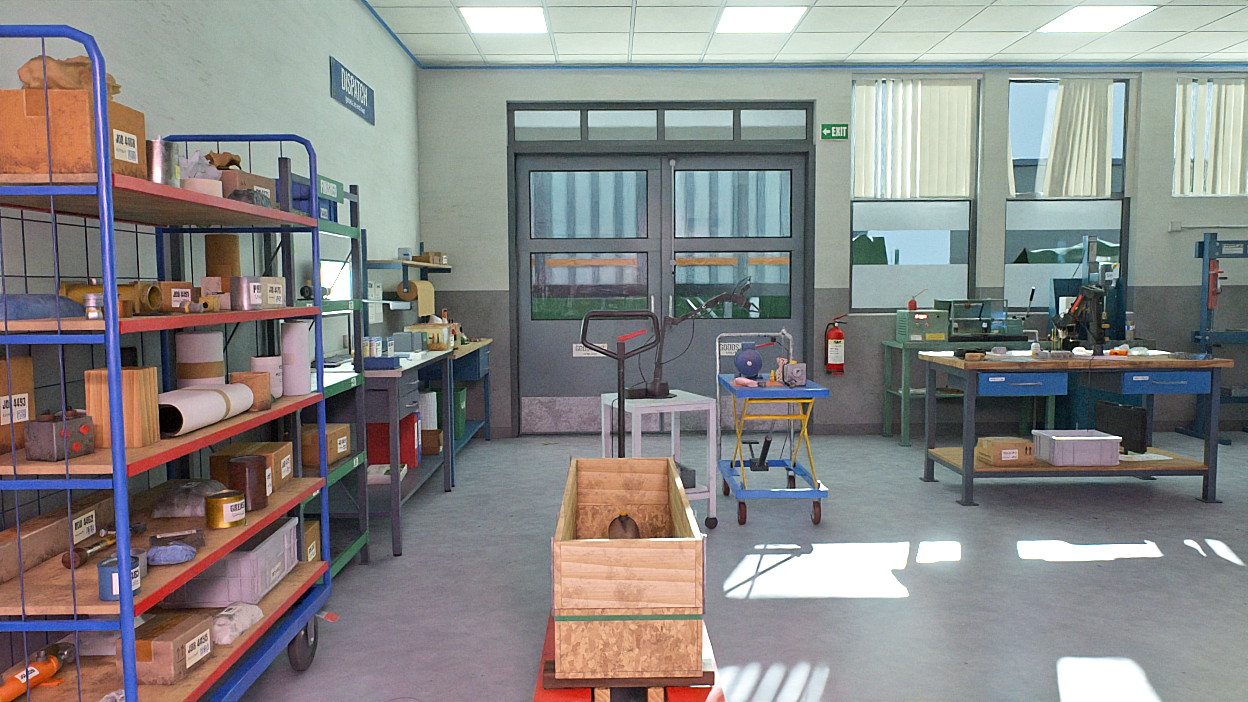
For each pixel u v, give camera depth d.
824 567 4.017
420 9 5.815
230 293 2.501
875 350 7.486
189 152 3.317
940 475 5.920
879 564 4.054
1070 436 5.446
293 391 2.892
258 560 2.633
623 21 6.109
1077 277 7.592
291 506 2.687
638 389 4.642
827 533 4.563
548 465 6.336
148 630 2.151
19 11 2.365
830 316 7.458
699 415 7.635
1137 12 5.967
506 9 5.810
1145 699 2.727
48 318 1.938
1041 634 3.236
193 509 2.505
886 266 7.559
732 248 7.530
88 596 1.861
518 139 7.428
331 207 3.814
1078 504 5.123
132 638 1.794
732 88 7.299
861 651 3.097
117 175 1.750
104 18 2.764
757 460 5.369
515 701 2.742
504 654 3.092
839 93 7.316
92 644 2.330
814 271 7.429
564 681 2.477
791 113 7.446
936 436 7.425
